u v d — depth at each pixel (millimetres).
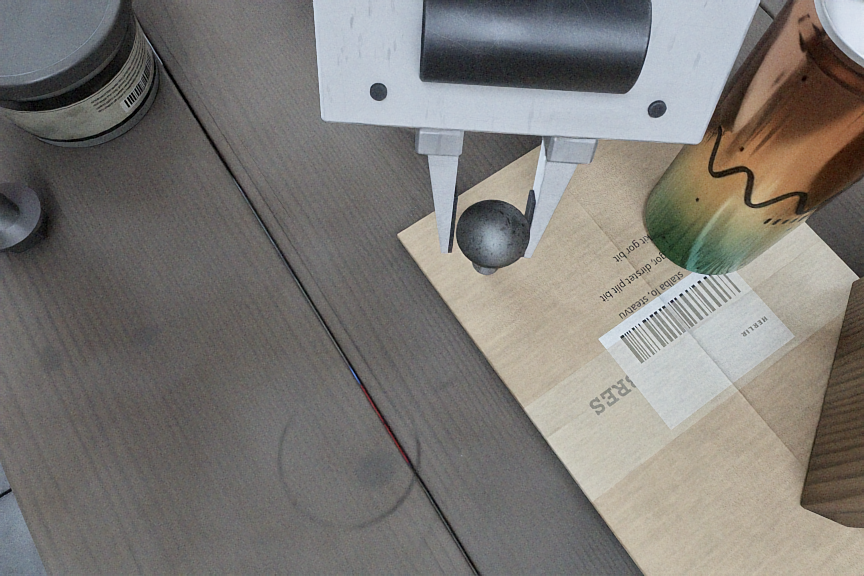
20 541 1018
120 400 292
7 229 302
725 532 271
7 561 1008
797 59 187
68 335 302
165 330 303
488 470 283
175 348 300
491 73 202
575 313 302
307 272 312
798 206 233
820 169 210
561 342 297
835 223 322
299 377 296
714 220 260
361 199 325
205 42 356
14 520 1027
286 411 291
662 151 330
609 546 273
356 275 312
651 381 291
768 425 285
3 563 1007
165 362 298
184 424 289
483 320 300
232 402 292
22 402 292
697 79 216
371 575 269
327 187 327
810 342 298
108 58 294
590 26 193
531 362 294
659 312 302
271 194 326
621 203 320
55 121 307
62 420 289
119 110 320
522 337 298
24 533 1021
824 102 187
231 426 288
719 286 306
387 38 208
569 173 258
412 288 310
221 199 325
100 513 276
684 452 281
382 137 337
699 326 300
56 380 295
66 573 269
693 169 256
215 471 282
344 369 297
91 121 314
